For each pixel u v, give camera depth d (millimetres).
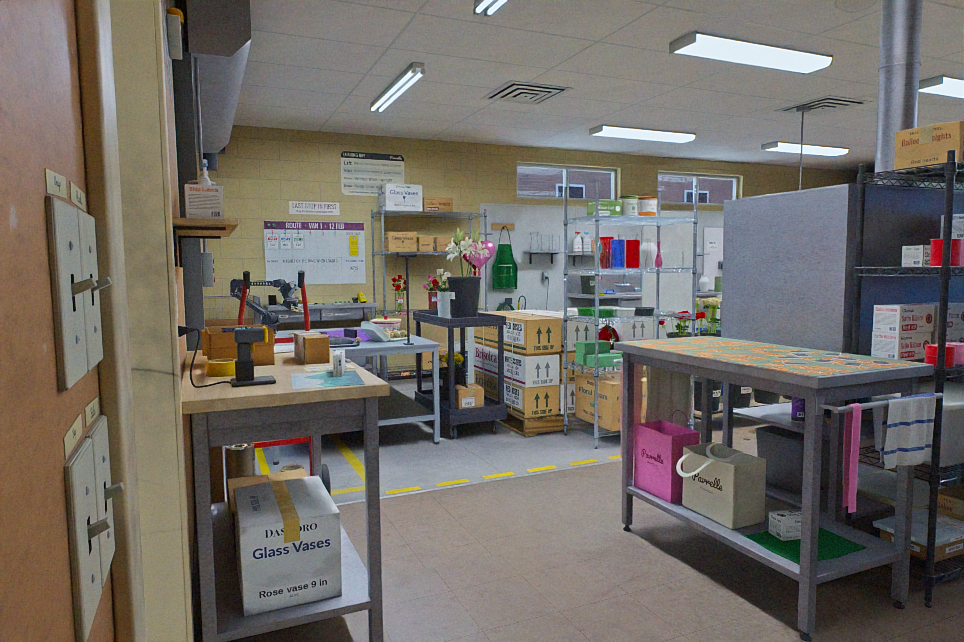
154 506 1675
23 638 286
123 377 542
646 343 2901
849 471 2038
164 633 1709
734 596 2407
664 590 2457
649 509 3277
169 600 1707
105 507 494
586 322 4393
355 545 2888
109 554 495
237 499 2150
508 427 4955
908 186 2610
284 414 1880
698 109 5894
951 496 2651
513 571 2625
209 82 3499
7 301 287
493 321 4632
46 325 356
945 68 4734
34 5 364
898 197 2650
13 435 286
